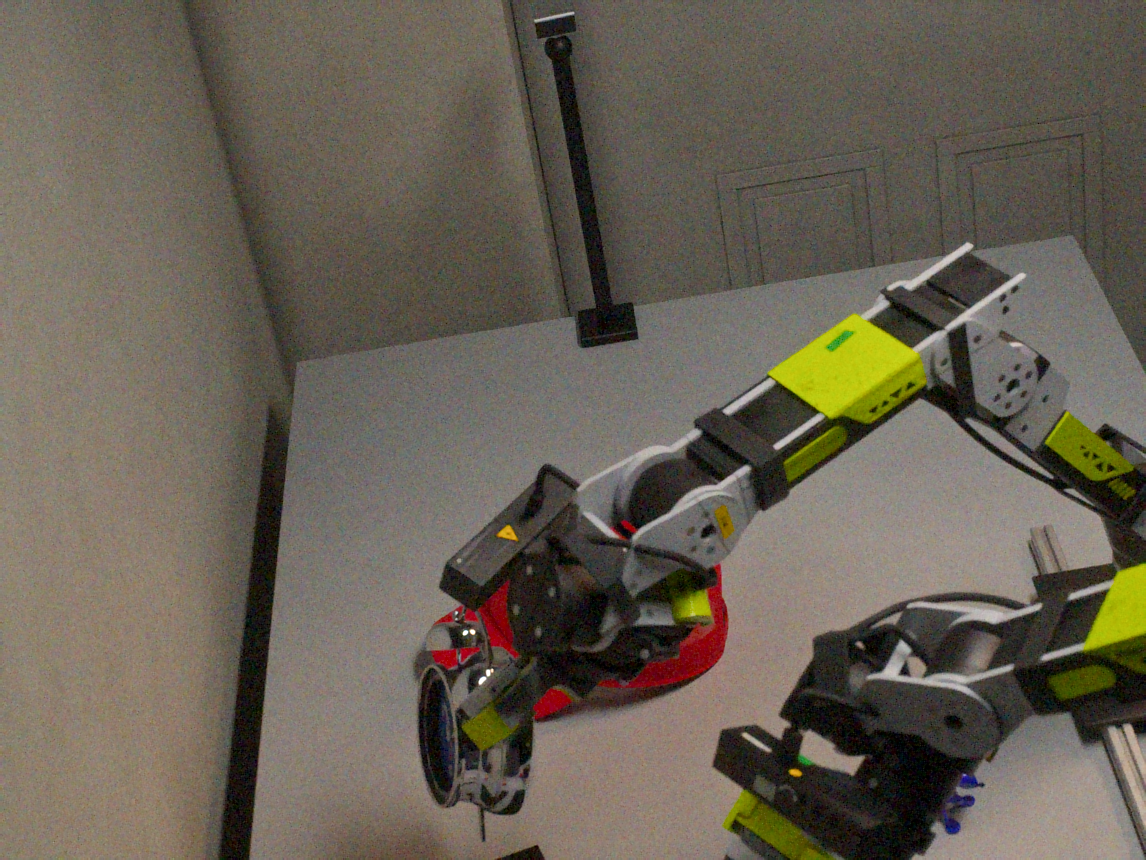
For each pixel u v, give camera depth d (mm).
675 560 1292
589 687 1403
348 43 2275
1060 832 1552
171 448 1862
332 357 2275
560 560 1290
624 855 1606
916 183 2701
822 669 1232
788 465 1318
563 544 1339
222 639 1939
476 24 2271
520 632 1313
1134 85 2636
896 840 1228
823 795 1174
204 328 2081
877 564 1844
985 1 2562
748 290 2252
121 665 1586
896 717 1208
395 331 2486
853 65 2602
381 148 2350
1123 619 1111
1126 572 1153
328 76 2296
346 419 2169
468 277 2450
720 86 2609
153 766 1628
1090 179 2707
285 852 1665
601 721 1734
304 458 2123
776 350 2148
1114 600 1135
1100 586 1163
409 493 2044
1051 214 2734
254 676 2050
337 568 1963
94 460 1605
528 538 1377
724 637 1770
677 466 1323
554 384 2161
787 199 2702
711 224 2720
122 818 1519
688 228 2721
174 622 1771
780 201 2703
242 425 2192
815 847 1246
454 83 2310
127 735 1570
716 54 2584
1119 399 1986
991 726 1176
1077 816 1562
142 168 1919
